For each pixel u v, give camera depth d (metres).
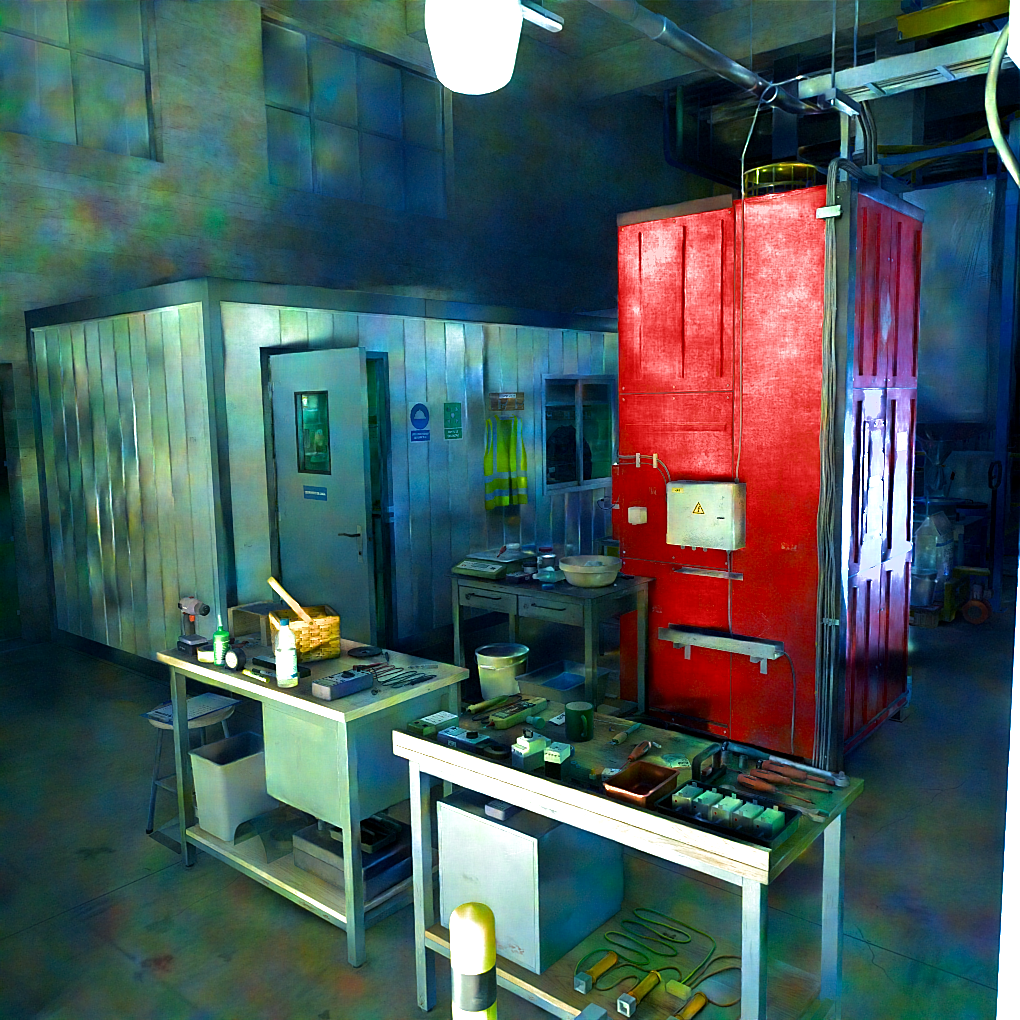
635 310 4.410
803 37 9.440
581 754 2.384
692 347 4.248
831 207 3.712
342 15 8.480
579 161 11.447
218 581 5.162
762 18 9.699
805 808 2.030
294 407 5.116
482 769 2.267
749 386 4.083
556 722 2.612
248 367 5.178
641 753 2.337
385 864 2.904
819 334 3.853
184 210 7.385
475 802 2.486
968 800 3.833
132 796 4.036
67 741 4.720
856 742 4.226
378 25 8.818
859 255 3.863
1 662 6.226
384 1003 2.611
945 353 7.348
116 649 6.107
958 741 4.482
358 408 4.676
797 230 3.867
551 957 2.351
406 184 9.385
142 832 3.692
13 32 6.431
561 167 11.172
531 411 7.187
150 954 2.867
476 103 9.941
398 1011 2.575
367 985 2.693
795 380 3.942
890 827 3.609
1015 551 8.134
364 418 4.675
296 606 3.092
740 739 4.299
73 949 2.901
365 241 8.860
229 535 5.120
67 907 3.147
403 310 6.033
